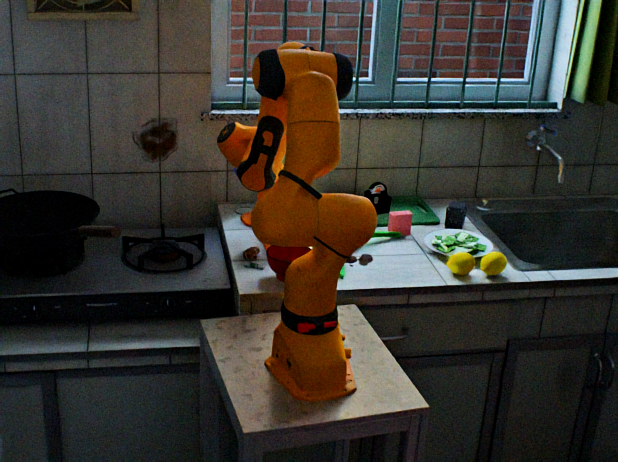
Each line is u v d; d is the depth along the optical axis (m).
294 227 1.734
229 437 2.326
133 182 2.603
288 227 1.733
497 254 2.269
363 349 1.975
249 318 2.081
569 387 2.456
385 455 2.438
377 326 2.256
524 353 2.381
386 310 2.241
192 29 2.455
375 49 2.696
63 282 2.238
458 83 2.787
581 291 2.307
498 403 2.431
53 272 2.283
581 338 2.387
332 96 1.773
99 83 2.470
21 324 2.226
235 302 2.226
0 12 2.346
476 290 2.246
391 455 2.442
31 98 2.453
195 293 2.255
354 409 1.760
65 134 2.511
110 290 2.210
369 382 1.853
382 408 1.768
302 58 1.840
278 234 1.739
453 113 2.674
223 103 2.582
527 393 2.438
